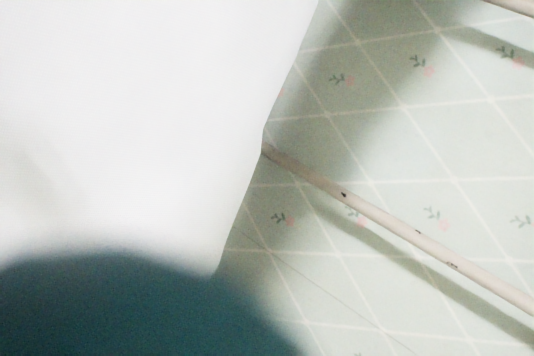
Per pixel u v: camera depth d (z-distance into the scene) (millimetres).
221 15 380
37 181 352
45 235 371
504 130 543
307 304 639
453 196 564
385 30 615
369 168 613
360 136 621
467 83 565
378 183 606
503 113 544
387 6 615
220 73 402
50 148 347
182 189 426
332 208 632
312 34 662
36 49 317
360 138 621
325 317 626
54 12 315
